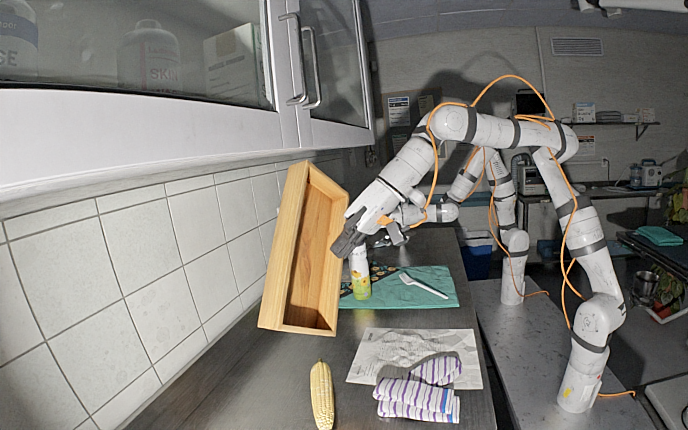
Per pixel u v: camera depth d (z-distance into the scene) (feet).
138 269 1.391
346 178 5.683
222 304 2.079
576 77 7.267
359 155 6.820
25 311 0.739
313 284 1.753
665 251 2.929
